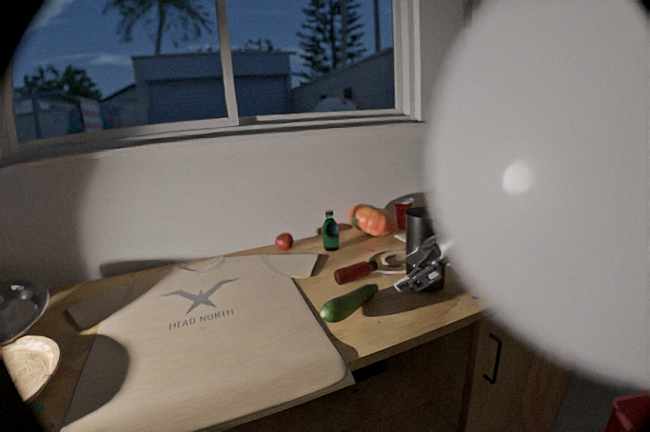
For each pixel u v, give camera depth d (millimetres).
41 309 664
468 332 743
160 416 460
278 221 1191
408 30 1250
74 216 911
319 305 770
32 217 858
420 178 1409
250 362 584
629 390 1361
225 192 1088
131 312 764
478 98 57
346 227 1316
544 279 52
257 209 1147
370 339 639
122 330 689
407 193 1400
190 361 590
